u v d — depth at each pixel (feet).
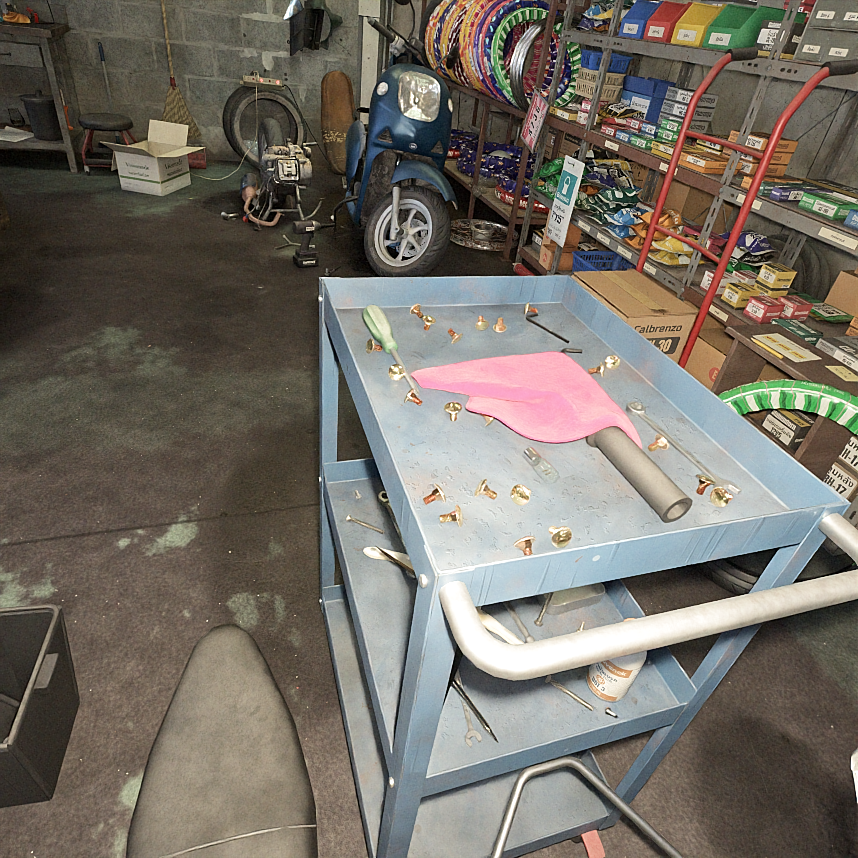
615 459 1.920
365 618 2.681
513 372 2.430
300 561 4.721
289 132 15.097
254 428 6.073
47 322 7.369
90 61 13.080
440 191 8.968
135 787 3.286
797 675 4.364
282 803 2.989
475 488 1.819
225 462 5.593
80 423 5.827
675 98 8.055
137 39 13.100
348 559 2.952
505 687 2.480
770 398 4.588
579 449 2.050
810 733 3.999
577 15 13.708
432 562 1.361
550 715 2.402
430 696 1.659
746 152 5.217
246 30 13.583
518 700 2.439
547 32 9.035
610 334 2.734
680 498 1.725
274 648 4.073
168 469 5.426
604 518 1.773
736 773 3.722
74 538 4.657
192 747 3.191
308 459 5.764
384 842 2.351
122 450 5.570
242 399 6.473
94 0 12.506
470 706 2.348
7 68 12.738
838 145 6.484
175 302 8.211
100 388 6.346
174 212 11.320
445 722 2.330
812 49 5.327
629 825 3.408
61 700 3.297
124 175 11.942
